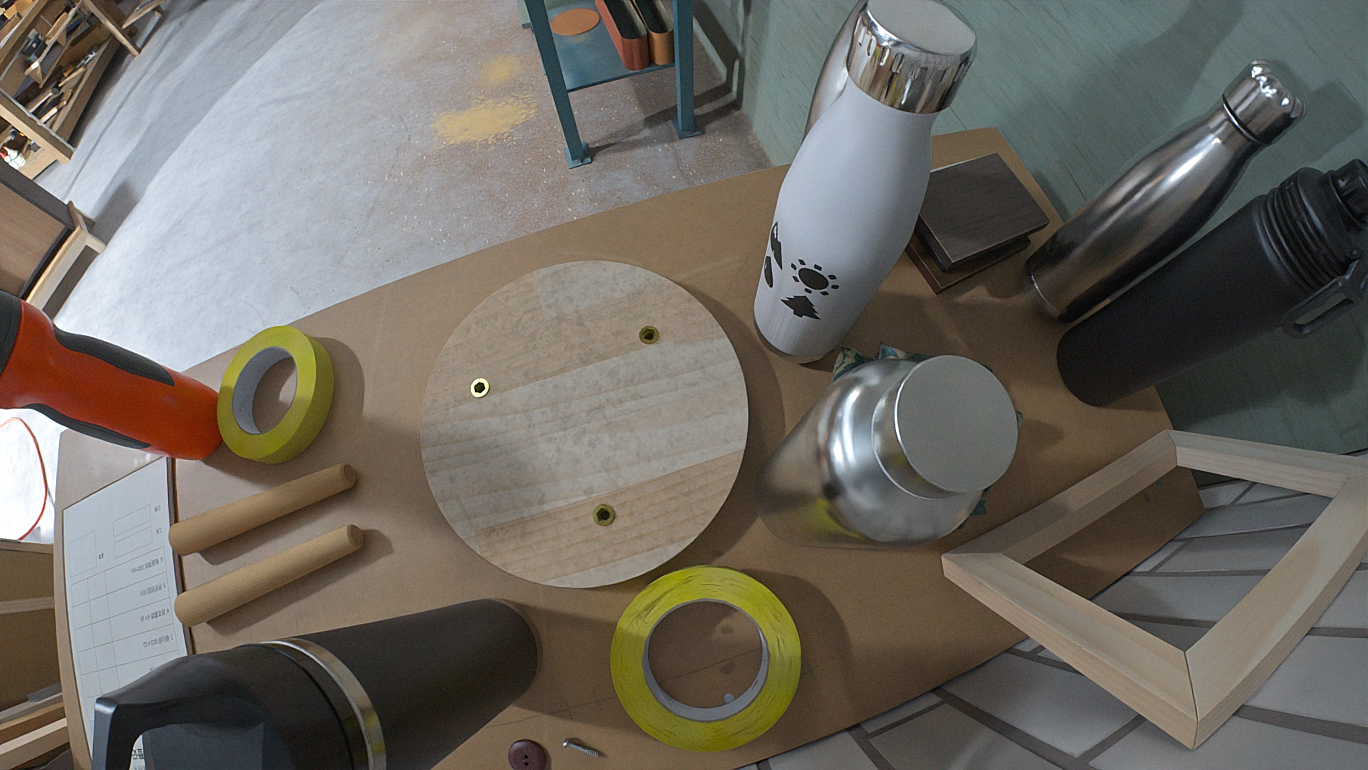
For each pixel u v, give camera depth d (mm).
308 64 1688
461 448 334
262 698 96
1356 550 128
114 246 1413
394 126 1496
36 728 268
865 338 375
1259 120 158
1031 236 408
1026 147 515
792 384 364
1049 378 361
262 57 1758
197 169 1516
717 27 1385
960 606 306
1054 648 203
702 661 301
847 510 161
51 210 1154
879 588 314
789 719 286
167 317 1275
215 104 1665
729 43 1343
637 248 406
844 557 322
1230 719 117
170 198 1473
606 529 315
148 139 1641
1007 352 369
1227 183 195
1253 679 118
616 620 311
